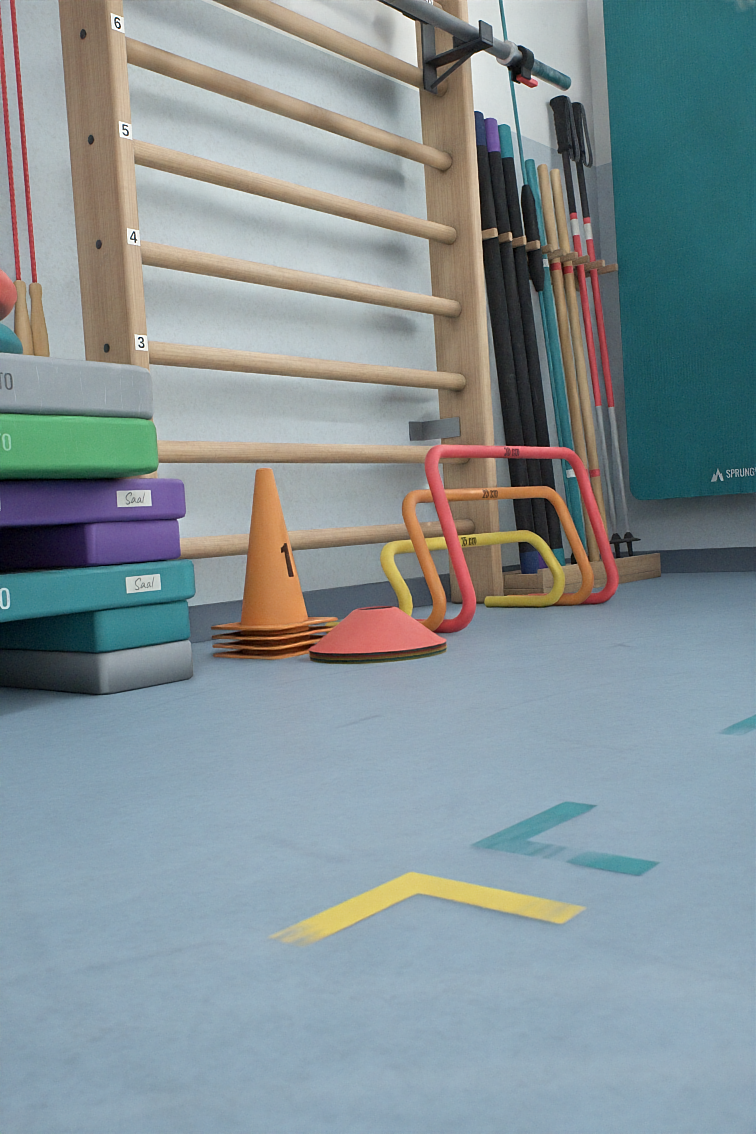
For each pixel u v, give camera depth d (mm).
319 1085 346
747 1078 333
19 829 685
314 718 1017
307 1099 338
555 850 571
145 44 1628
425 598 2297
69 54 1585
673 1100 324
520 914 480
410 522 1696
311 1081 349
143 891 548
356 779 761
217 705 1133
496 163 2412
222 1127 325
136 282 1549
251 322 1942
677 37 2635
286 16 1855
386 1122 322
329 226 2104
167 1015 404
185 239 1831
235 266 1751
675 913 472
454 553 1678
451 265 2230
